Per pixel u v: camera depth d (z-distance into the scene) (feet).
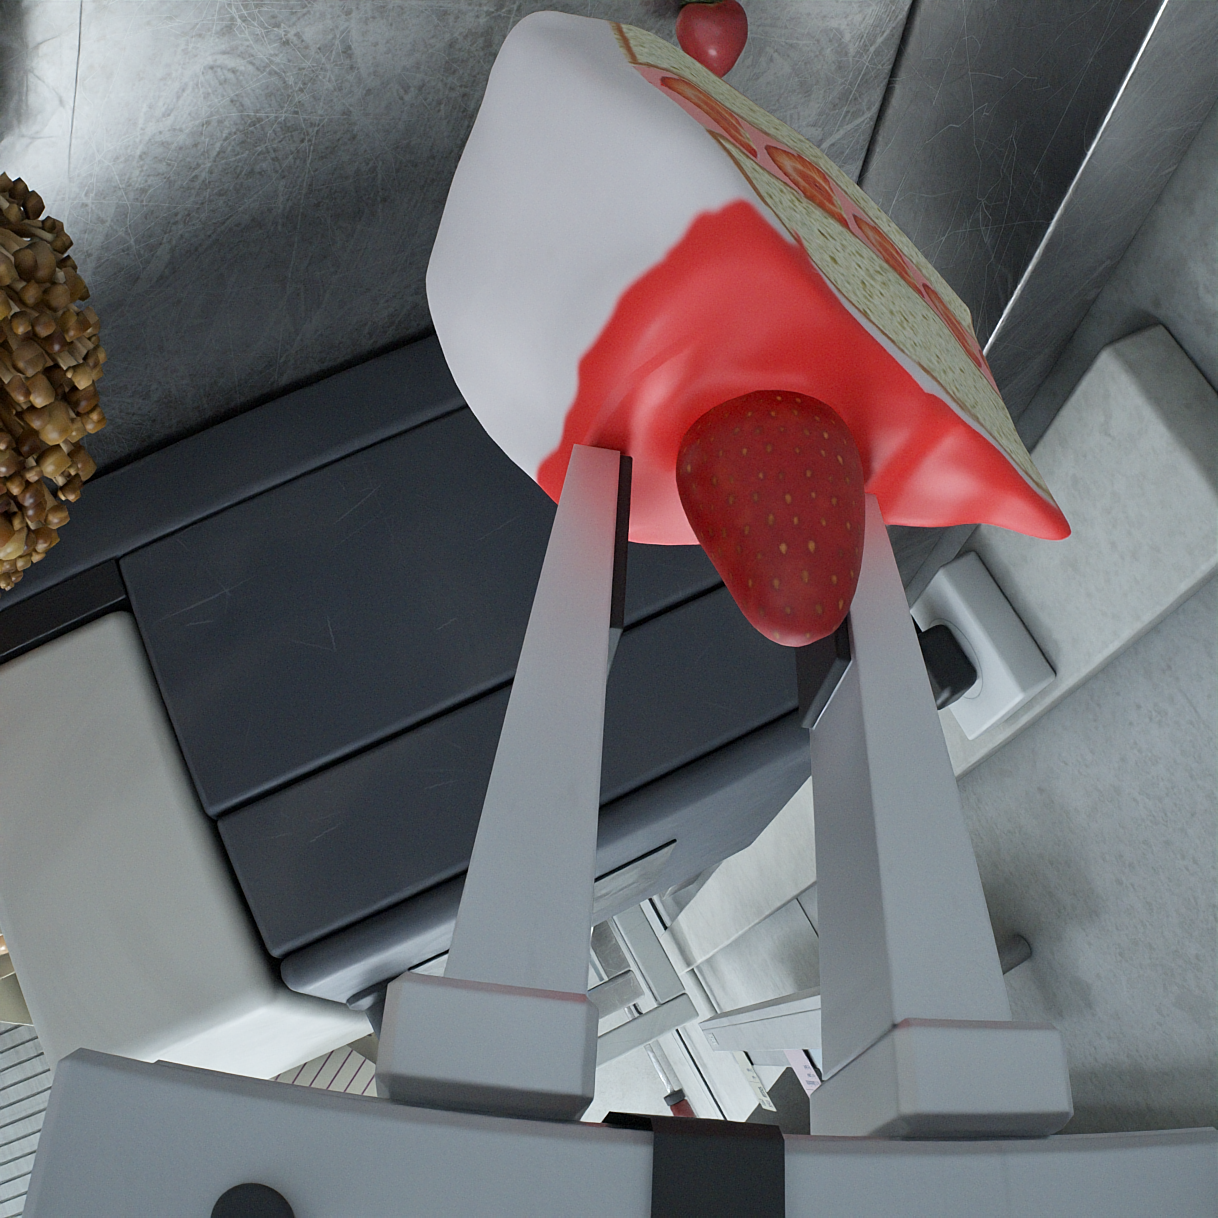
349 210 1.136
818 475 0.446
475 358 0.592
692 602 1.231
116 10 0.780
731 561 0.454
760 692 1.190
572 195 0.493
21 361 0.642
